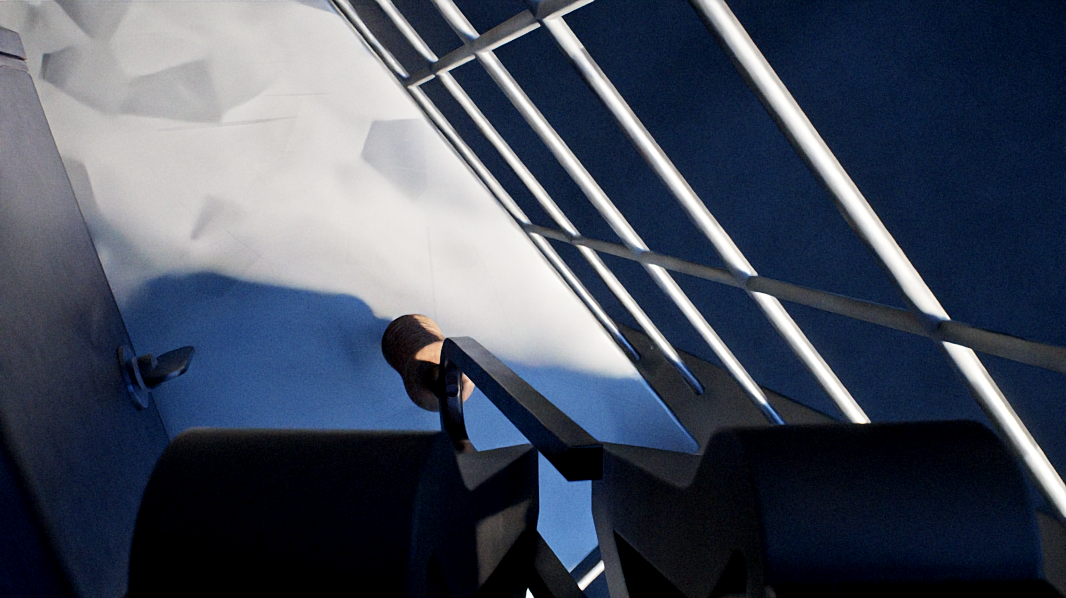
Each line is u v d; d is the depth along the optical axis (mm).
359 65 250
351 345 258
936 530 71
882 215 1222
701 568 86
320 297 254
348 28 249
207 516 71
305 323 254
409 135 255
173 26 238
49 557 139
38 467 145
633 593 119
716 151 1157
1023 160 1264
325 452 75
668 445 284
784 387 1216
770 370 1208
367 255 256
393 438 76
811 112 1182
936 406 1273
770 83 136
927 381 1266
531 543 137
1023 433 154
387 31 1048
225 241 247
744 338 1194
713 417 320
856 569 70
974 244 1260
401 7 1049
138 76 237
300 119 248
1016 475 73
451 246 261
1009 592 68
